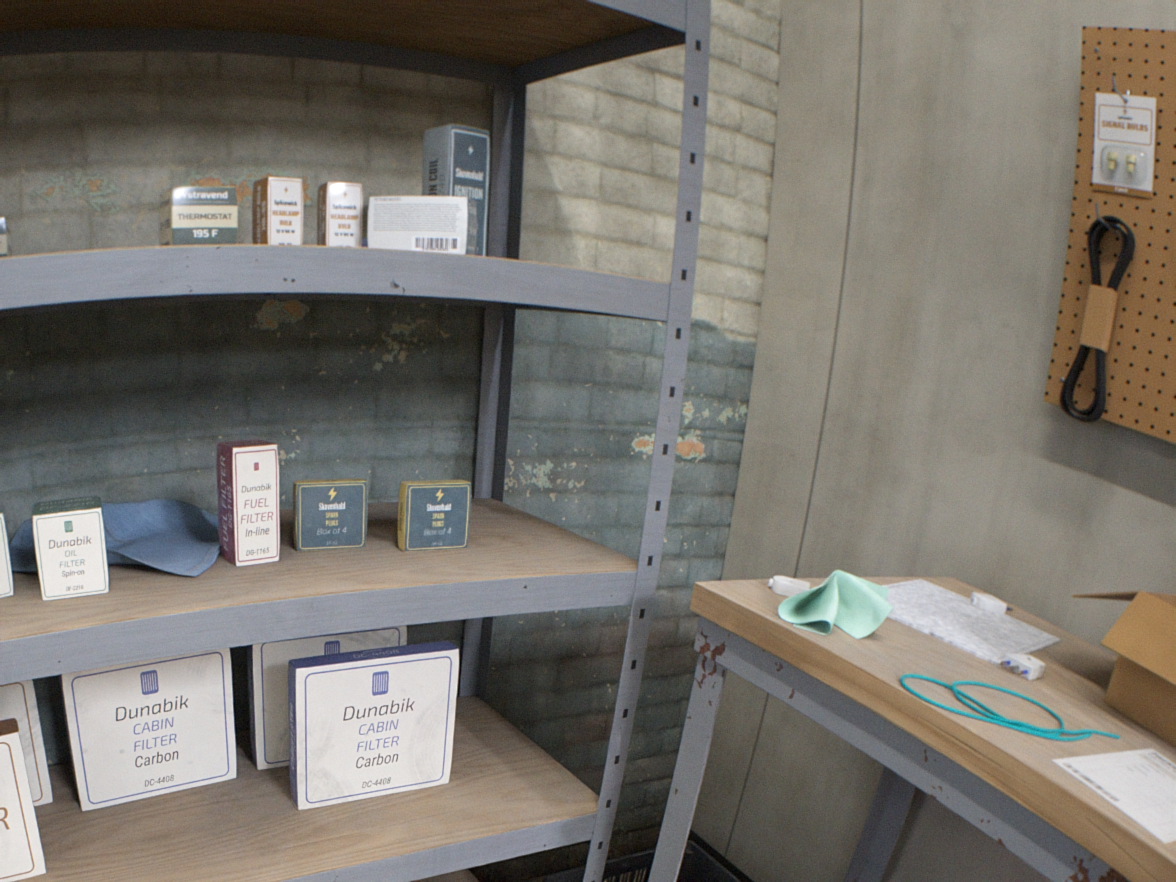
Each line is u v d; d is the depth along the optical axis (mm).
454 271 811
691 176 817
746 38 1092
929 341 1124
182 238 793
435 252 796
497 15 808
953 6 781
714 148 1212
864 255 1171
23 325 1053
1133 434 857
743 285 1391
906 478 1262
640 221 1261
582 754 1884
